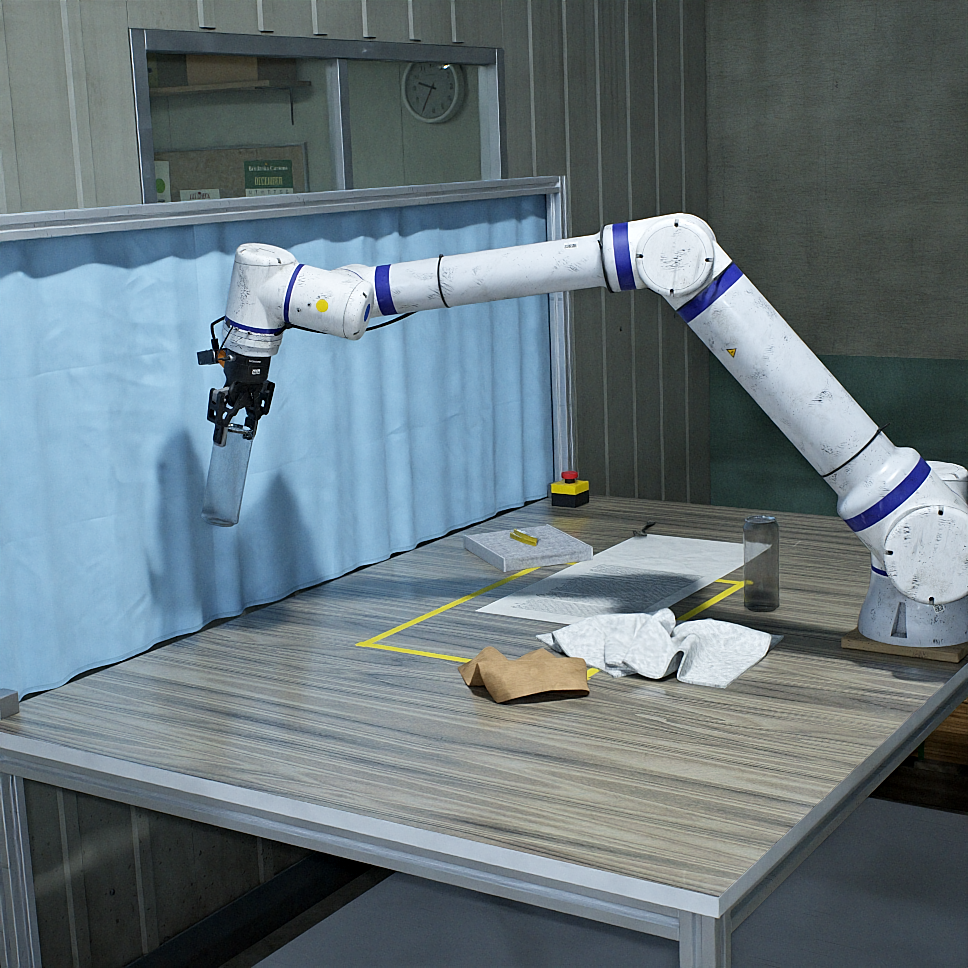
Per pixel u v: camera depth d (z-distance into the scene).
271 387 2.816
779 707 2.521
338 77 3.797
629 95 4.972
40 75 3.036
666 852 2.024
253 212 3.022
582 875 1.997
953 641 2.734
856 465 2.539
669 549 3.521
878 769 2.408
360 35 3.841
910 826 3.671
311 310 2.653
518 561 3.397
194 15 3.367
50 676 2.747
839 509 2.592
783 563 3.371
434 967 3.124
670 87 5.216
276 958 3.183
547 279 2.719
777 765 2.289
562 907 2.035
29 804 3.146
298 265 2.678
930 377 5.235
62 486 2.766
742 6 5.338
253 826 2.302
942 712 2.635
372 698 2.638
